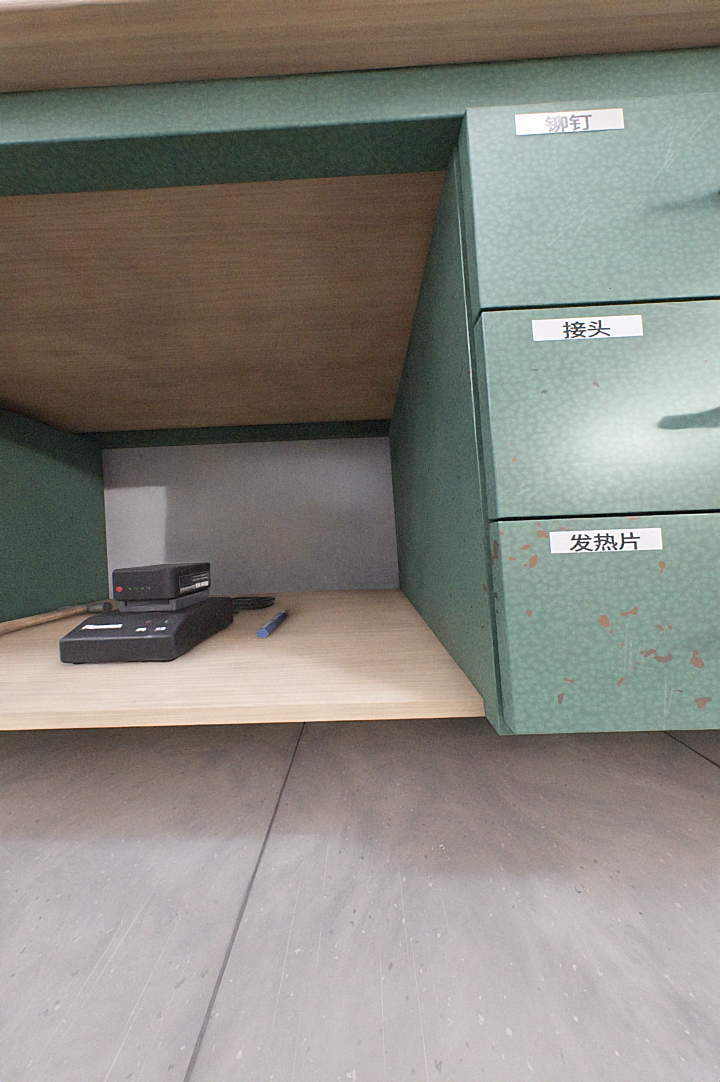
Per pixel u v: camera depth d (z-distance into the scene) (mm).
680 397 213
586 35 216
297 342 533
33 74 224
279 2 198
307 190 304
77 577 786
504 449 214
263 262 380
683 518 211
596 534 211
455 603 320
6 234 335
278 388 687
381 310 467
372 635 439
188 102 229
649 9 206
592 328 214
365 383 680
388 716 256
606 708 209
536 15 207
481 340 220
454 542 309
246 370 612
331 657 361
